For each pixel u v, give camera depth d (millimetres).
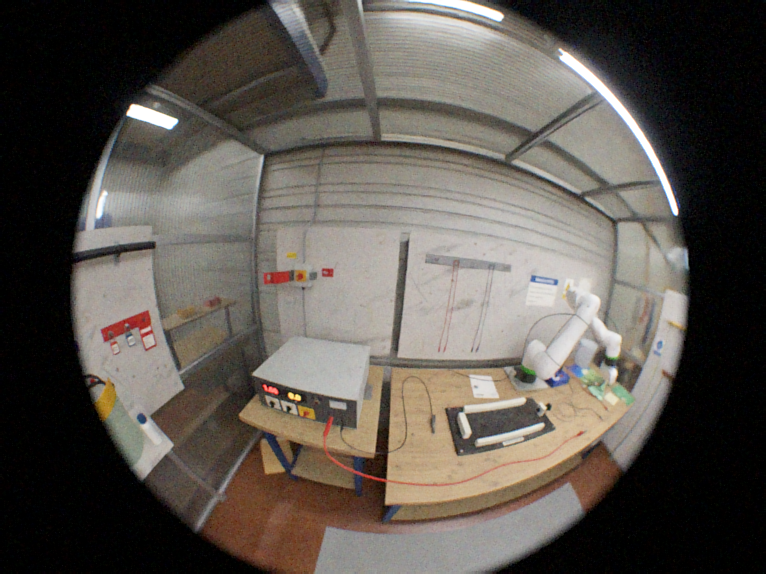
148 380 293
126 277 243
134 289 286
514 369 910
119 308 206
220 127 517
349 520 523
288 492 646
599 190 614
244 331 1064
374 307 1070
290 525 384
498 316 1029
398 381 963
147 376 293
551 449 356
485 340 1066
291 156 1015
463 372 1038
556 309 986
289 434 535
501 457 421
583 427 365
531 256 938
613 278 926
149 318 354
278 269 1068
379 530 458
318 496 678
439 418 688
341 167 1020
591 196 733
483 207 1008
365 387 833
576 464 410
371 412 726
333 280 1056
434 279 1015
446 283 1015
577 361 907
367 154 996
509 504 460
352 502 673
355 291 1060
